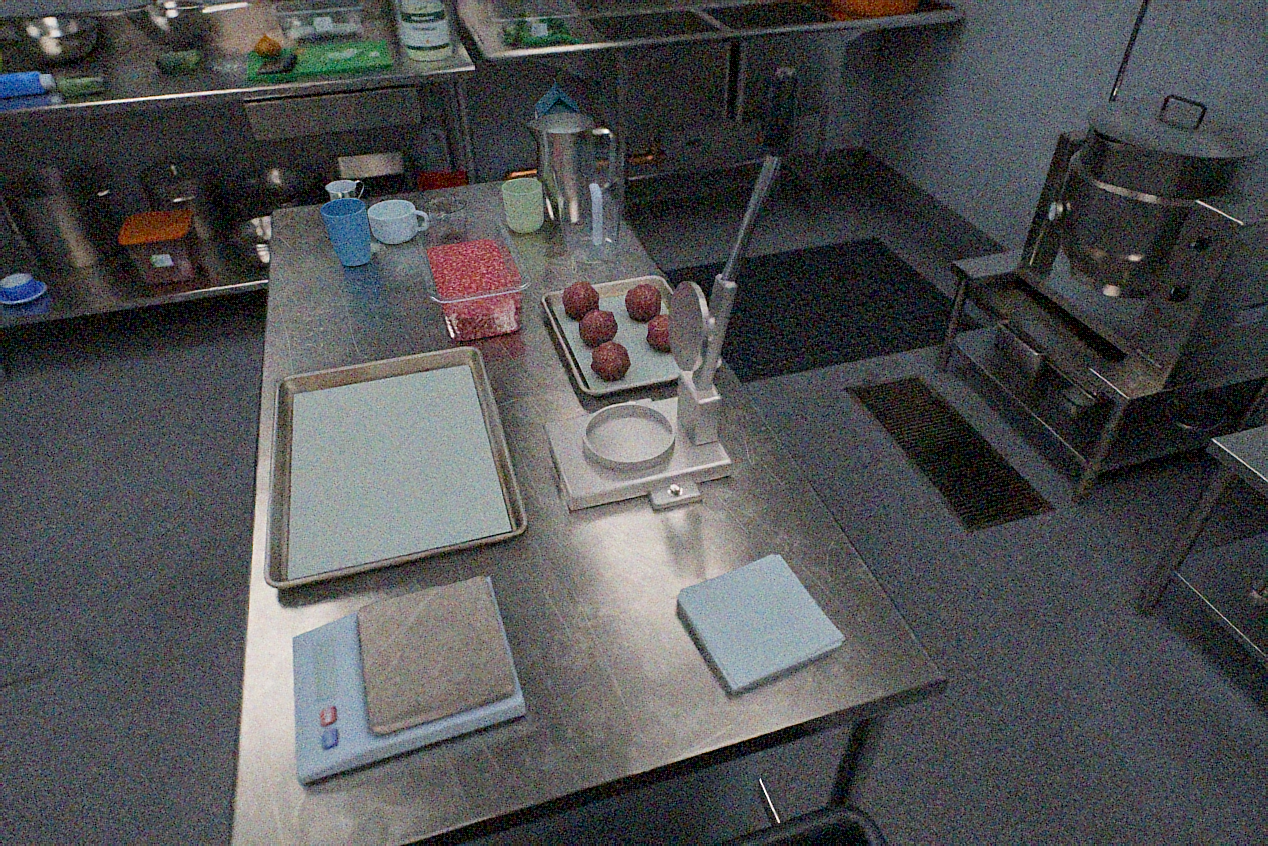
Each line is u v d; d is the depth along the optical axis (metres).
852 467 2.537
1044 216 2.546
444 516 1.104
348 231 1.593
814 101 3.368
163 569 2.235
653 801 1.269
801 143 4.135
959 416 2.727
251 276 2.984
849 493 2.448
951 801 1.728
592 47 2.931
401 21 2.729
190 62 2.681
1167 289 2.055
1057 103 2.980
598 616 0.979
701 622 0.951
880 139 4.082
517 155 3.734
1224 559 1.997
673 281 3.422
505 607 0.990
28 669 1.992
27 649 2.037
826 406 2.775
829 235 3.760
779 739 0.880
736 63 3.209
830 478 2.500
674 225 3.849
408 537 1.075
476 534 1.078
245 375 2.935
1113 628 2.066
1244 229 1.850
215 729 1.866
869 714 0.909
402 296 1.562
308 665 0.904
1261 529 2.325
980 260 2.690
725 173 4.097
